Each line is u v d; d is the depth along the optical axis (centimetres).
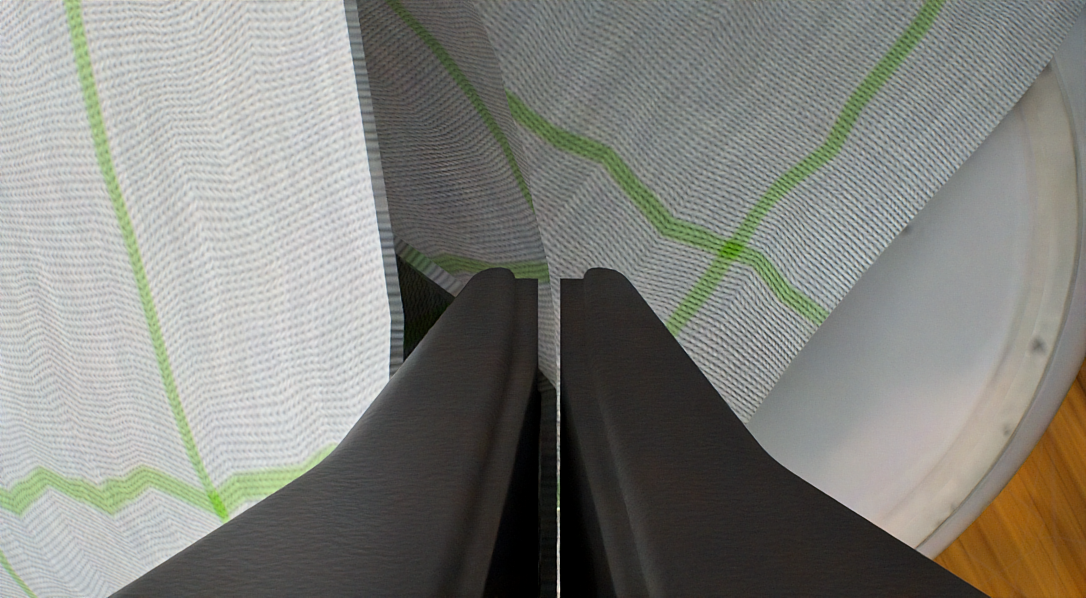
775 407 23.9
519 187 16.1
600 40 21.6
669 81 21.8
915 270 23.6
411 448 11.5
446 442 11.6
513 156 16.4
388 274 13.5
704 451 11.5
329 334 13.9
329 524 10.7
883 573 10.2
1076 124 23.2
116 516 16.4
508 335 13.0
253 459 14.6
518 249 15.4
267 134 14.2
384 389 12.3
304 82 13.9
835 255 22.6
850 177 22.4
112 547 16.6
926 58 22.1
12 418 17.2
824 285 22.7
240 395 14.6
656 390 12.2
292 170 14.0
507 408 12.2
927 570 10.3
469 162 15.9
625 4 21.5
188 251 14.8
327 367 13.9
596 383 12.4
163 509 15.8
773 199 22.3
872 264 23.6
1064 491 33.5
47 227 16.0
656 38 21.7
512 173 16.2
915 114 22.2
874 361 23.8
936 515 23.9
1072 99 23.1
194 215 14.7
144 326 15.3
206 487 15.2
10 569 18.3
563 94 21.7
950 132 22.3
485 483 11.3
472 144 16.1
